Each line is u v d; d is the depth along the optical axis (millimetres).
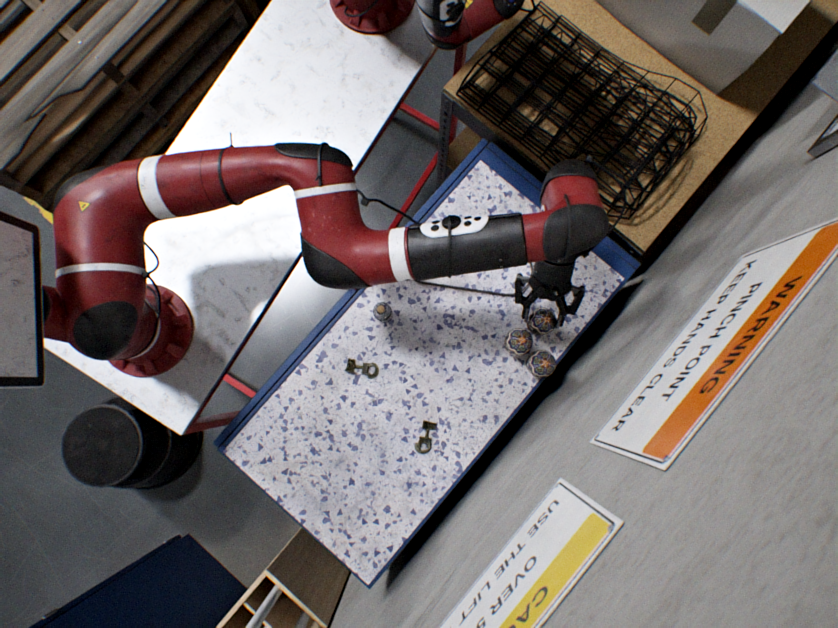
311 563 1781
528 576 648
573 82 1341
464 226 891
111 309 929
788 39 1360
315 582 1687
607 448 731
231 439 1231
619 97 1317
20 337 837
